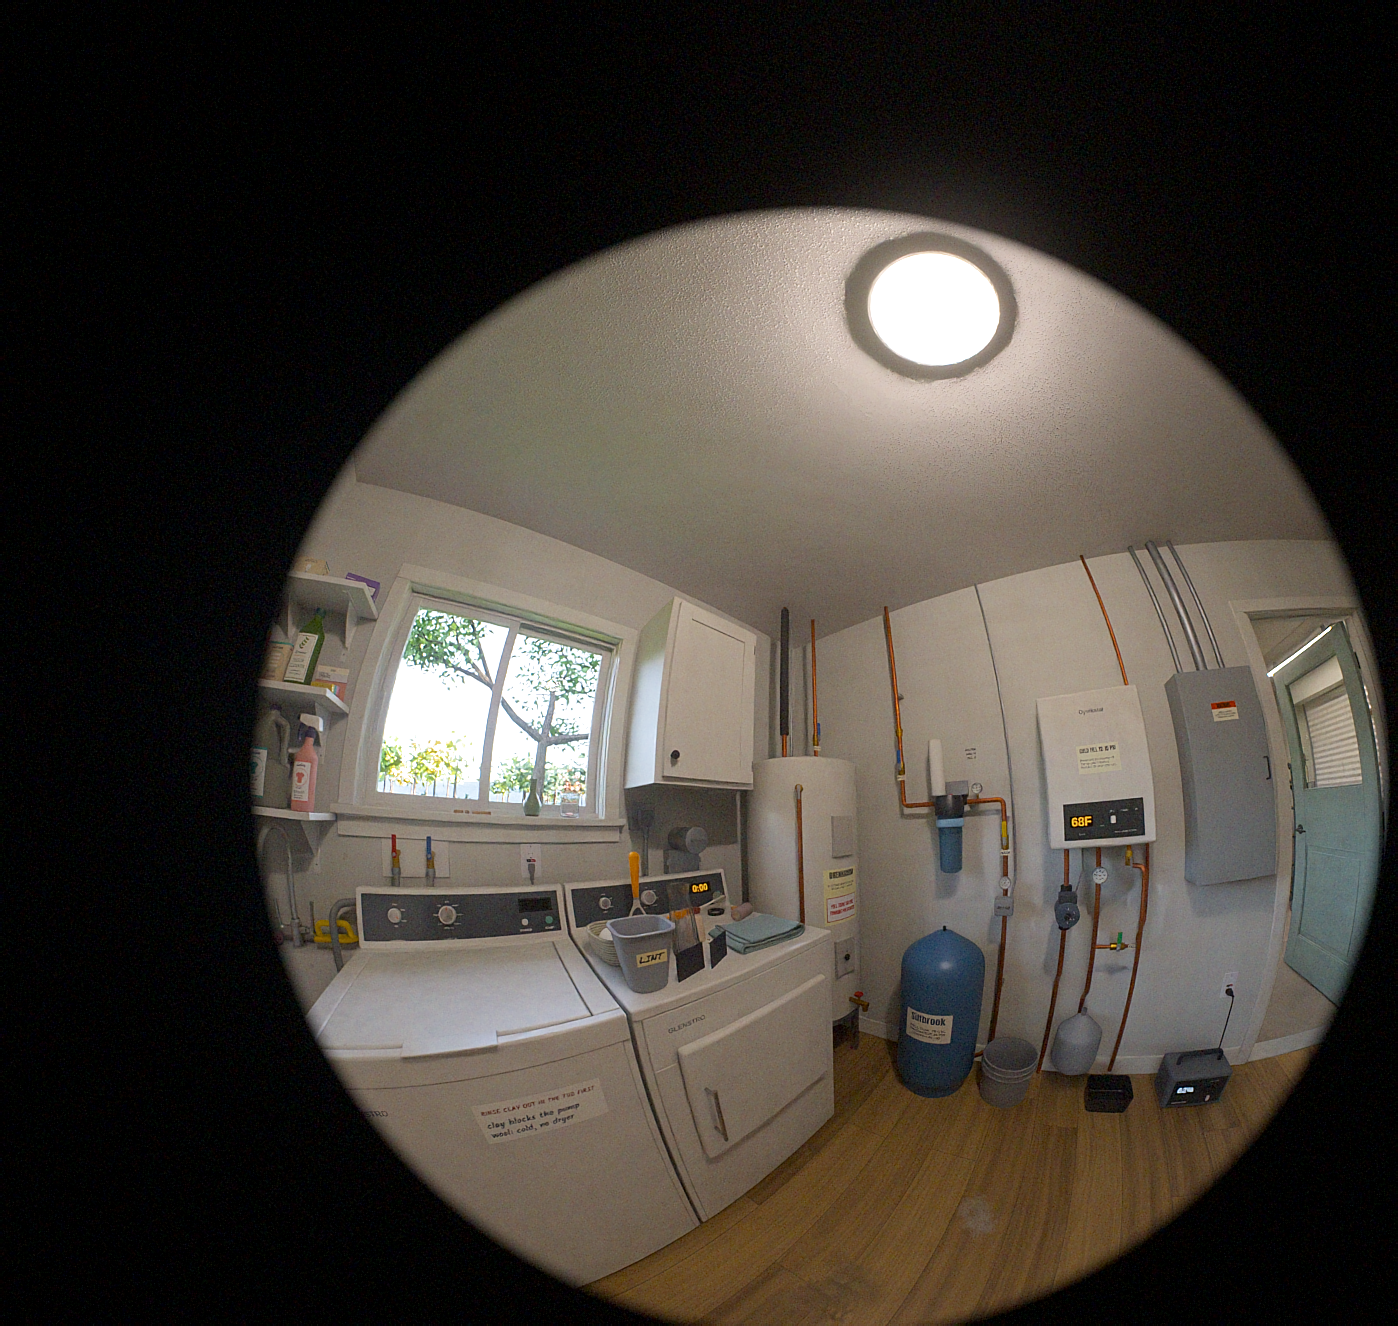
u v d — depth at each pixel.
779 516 1.020
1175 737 0.833
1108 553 0.963
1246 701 0.553
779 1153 0.649
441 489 0.401
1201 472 0.359
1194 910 0.709
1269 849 0.463
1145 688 0.919
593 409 0.437
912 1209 0.430
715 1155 0.464
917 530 1.083
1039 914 1.128
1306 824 0.596
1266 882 0.498
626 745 1.164
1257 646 0.544
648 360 0.348
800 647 2.096
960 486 0.835
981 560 1.215
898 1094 1.009
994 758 1.324
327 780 0.265
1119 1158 0.333
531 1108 0.252
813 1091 0.832
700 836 1.245
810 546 1.196
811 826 1.302
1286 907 0.402
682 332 0.294
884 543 1.173
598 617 1.065
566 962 0.610
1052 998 0.992
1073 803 0.929
